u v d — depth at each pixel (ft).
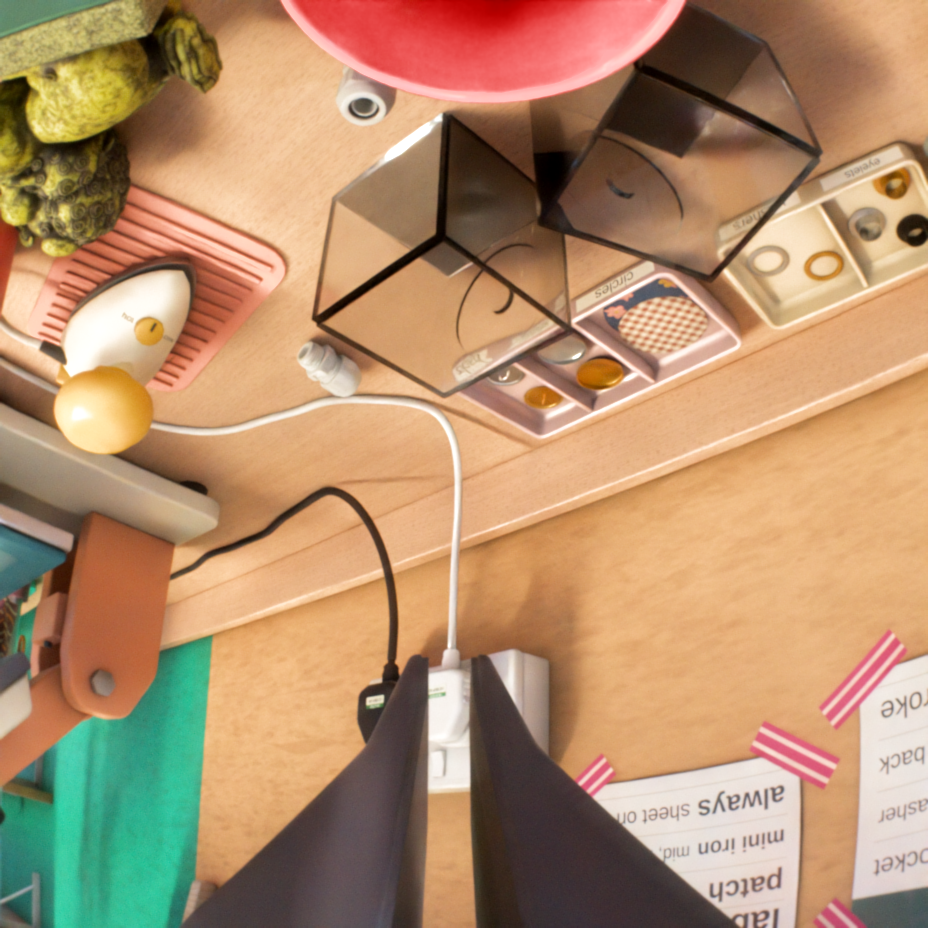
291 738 2.289
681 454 1.582
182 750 2.762
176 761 2.771
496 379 1.633
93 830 3.193
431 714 1.618
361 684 2.143
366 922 0.215
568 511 1.827
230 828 2.363
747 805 1.233
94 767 3.374
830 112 0.986
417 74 0.682
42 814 3.833
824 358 1.396
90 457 1.857
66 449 1.810
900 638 1.145
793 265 1.281
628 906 0.220
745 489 1.500
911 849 0.948
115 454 2.002
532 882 0.236
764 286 1.338
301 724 2.277
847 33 0.845
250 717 2.492
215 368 1.652
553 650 1.711
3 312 1.468
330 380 1.568
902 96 0.918
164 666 3.099
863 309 1.355
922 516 1.189
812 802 1.148
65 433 1.331
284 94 1.042
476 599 1.942
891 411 1.302
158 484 1.989
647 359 1.554
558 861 0.247
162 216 1.242
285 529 2.376
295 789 2.189
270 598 2.544
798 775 1.184
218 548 2.522
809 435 1.428
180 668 2.982
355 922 0.215
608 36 0.648
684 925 0.206
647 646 1.540
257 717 2.462
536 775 0.301
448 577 2.044
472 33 0.715
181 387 1.700
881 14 0.795
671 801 1.351
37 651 2.077
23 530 1.677
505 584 1.889
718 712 1.366
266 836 2.209
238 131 1.100
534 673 1.655
